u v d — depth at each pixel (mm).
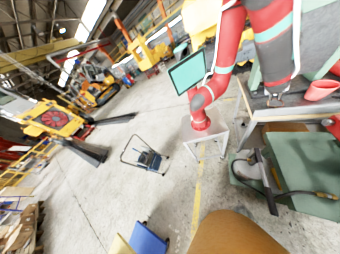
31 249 1488
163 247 812
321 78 548
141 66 6328
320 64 469
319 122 883
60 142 4026
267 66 258
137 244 903
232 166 734
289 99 558
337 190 338
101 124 4818
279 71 256
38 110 3432
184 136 802
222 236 409
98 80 9008
